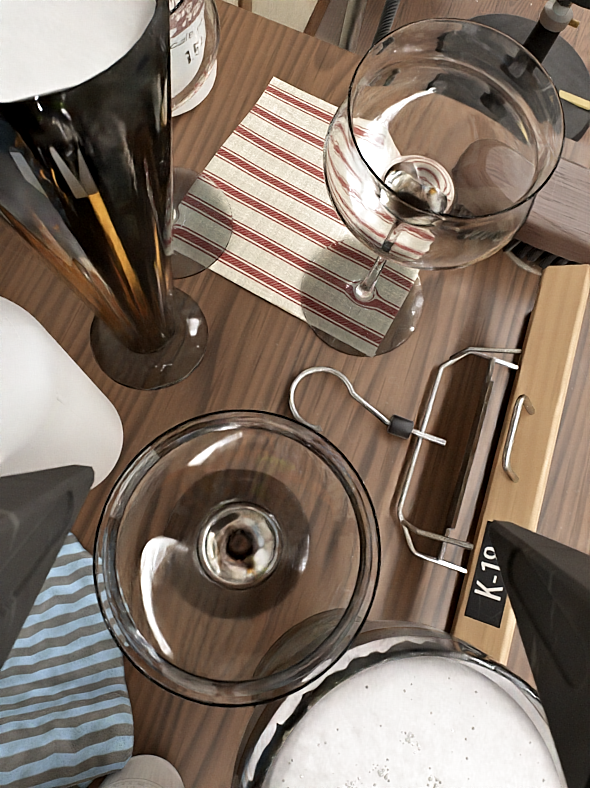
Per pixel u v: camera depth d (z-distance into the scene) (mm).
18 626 74
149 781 250
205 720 295
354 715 163
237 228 371
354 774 159
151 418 333
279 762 160
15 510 70
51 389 198
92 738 257
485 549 281
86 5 140
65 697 274
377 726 163
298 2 1174
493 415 361
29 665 282
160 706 294
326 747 160
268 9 980
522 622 86
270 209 378
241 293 361
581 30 1582
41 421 196
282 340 356
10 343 187
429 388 360
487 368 365
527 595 88
